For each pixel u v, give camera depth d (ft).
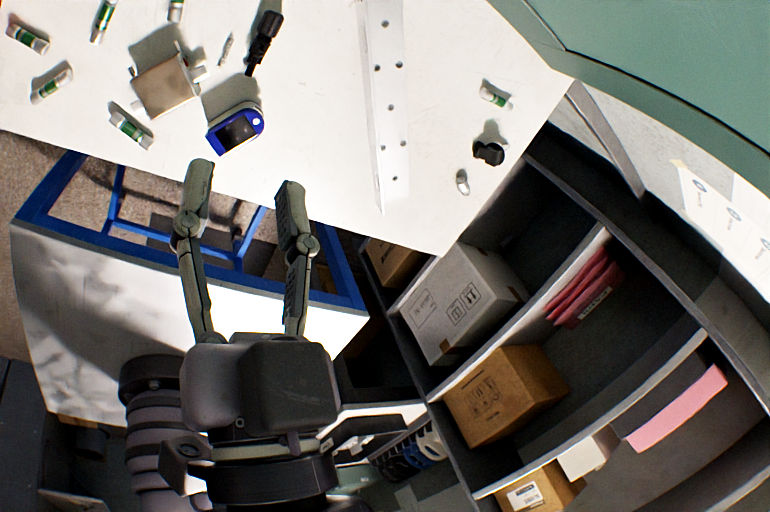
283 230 0.528
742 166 0.551
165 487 1.093
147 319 1.375
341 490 4.561
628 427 1.944
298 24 0.883
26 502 2.618
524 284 4.182
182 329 1.494
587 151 2.996
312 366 0.297
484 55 1.140
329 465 0.305
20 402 3.922
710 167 0.915
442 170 1.433
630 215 3.190
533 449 3.368
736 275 1.637
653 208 2.513
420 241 1.668
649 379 1.841
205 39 0.810
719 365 1.648
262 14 0.826
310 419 0.265
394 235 1.582
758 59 0.269
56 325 1.176
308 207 1.326
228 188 1.150
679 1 0.336
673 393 1.726
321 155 1.203
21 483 2.807
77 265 1.061
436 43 1.059
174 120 0.925
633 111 1.166
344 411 3.109
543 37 0.967
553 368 3.322
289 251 0.523
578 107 1.453
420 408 3.796
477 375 3.249
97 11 0.609
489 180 1.564
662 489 1.998
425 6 0.960
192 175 0.450
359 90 1.092
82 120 0.780
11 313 3.864
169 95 0.794
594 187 3.635
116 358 1.458
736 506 1.277
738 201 0.880
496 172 1.547
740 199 0.851
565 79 1.320
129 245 1.231
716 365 1.550
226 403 0.287
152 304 1.333
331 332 1.897
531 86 1.293
